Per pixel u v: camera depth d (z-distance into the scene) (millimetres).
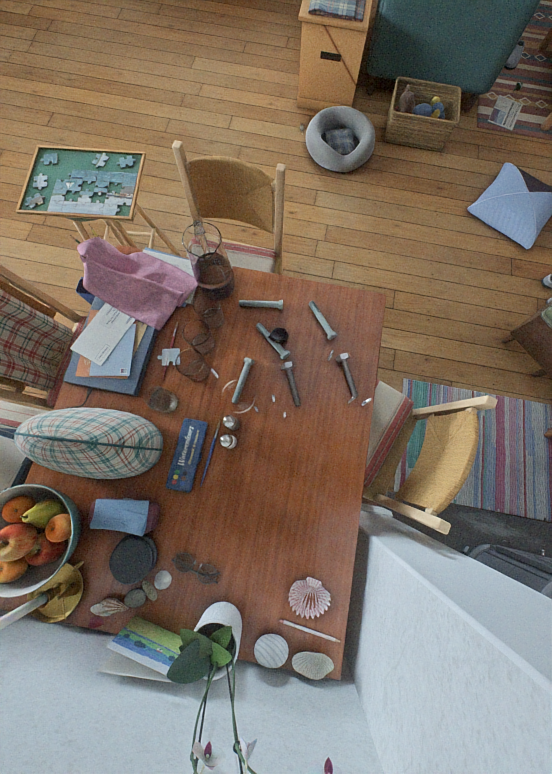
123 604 732
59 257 1803
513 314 1798
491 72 1915
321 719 617
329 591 763
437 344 1737
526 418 1639
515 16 1677
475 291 1829
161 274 948
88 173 1188
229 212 1212
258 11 2383
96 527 731
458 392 1664
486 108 2195
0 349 960
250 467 830
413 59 1924
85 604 740
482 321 1781
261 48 2284
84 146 2009
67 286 1758
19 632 694
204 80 2186
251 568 770
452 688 403
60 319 1707
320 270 1833
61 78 2150
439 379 1687
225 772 480
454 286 1833
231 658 604
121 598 746
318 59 1881
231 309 944
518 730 300
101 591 748
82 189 1173
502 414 1641
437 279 1841
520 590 573
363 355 919
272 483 822
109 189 1177
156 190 1940
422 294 1813
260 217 1193
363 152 1934
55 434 644
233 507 804
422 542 872
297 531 794
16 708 517
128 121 2073
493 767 320
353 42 1777
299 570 772
